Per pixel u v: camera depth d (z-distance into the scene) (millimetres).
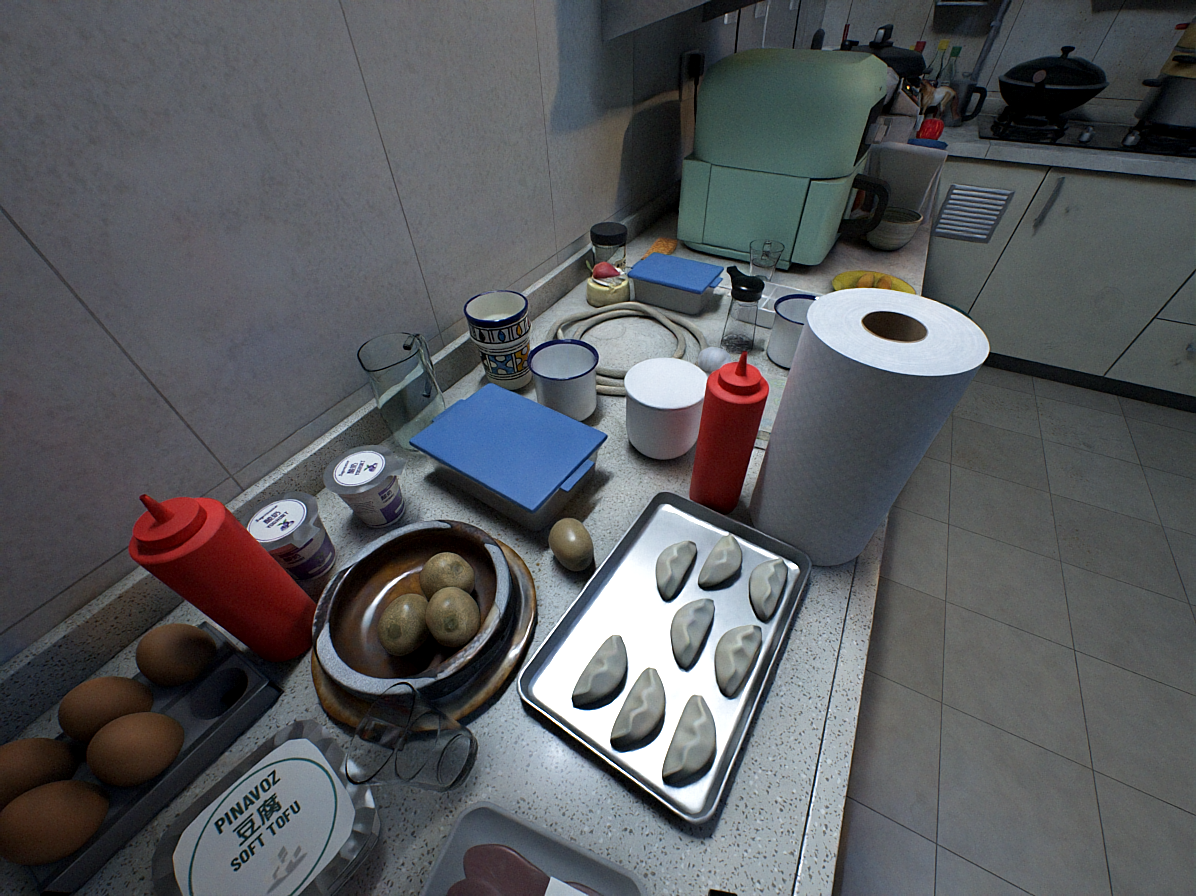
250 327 444
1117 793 1025
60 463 358
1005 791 1029
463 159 598
